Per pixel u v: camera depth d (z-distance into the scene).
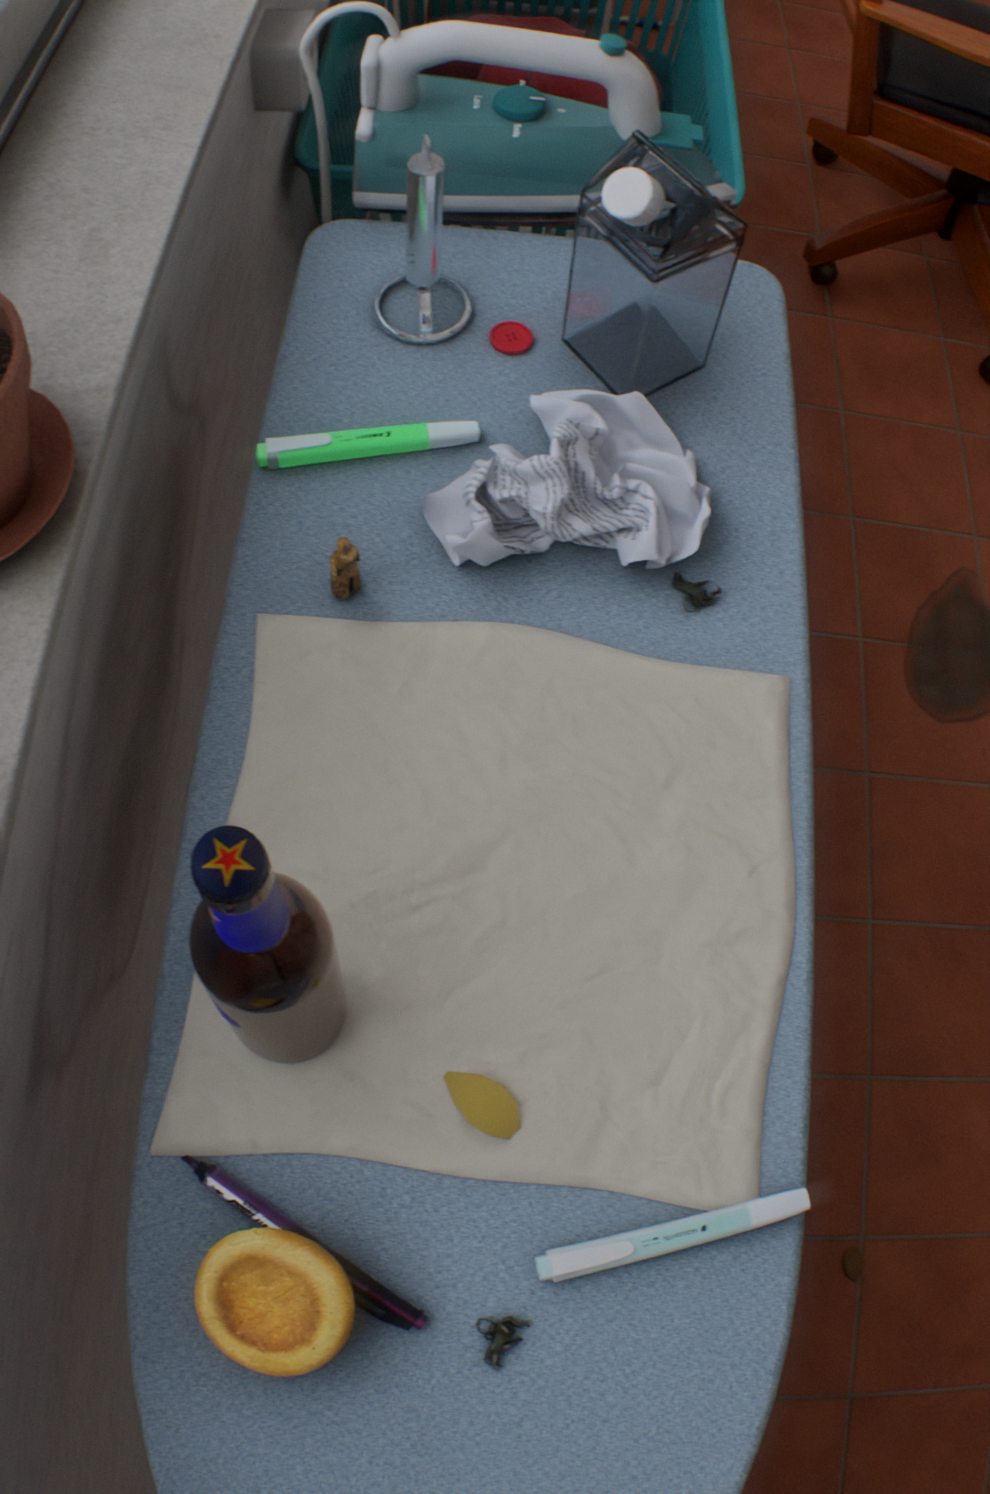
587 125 0.836
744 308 0.849
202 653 1.067
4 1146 0.630
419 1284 0.591
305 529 0.760
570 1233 0.604
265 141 1.031
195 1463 0.546
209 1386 0.563
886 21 1.492
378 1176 0.612
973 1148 1.492
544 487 0.729
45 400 0.635
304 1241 0.564
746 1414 0.566
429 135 0.829
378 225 0.868
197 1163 0.603
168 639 0.938
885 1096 1.519
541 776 0.702
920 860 1.650
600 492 0.740
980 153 1.666
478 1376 0.572
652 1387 0.572
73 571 0.625
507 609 0.743
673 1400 0.569
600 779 0.702
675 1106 0.631
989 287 1.942
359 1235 0.600
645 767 0.706
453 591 0.746
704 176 0.875
